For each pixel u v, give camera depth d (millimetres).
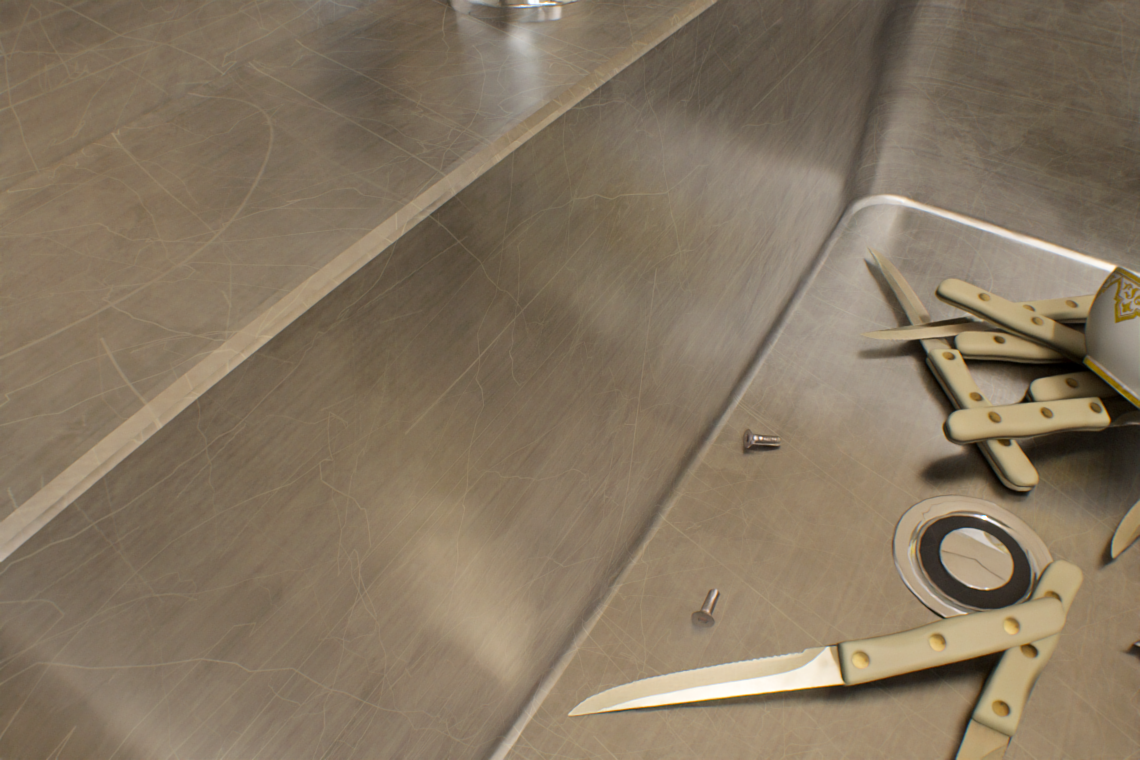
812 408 507
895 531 437
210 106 206
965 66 589
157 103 203
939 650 363
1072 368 529
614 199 251
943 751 349
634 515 414
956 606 402
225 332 142
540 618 343
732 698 373
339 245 159
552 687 380
